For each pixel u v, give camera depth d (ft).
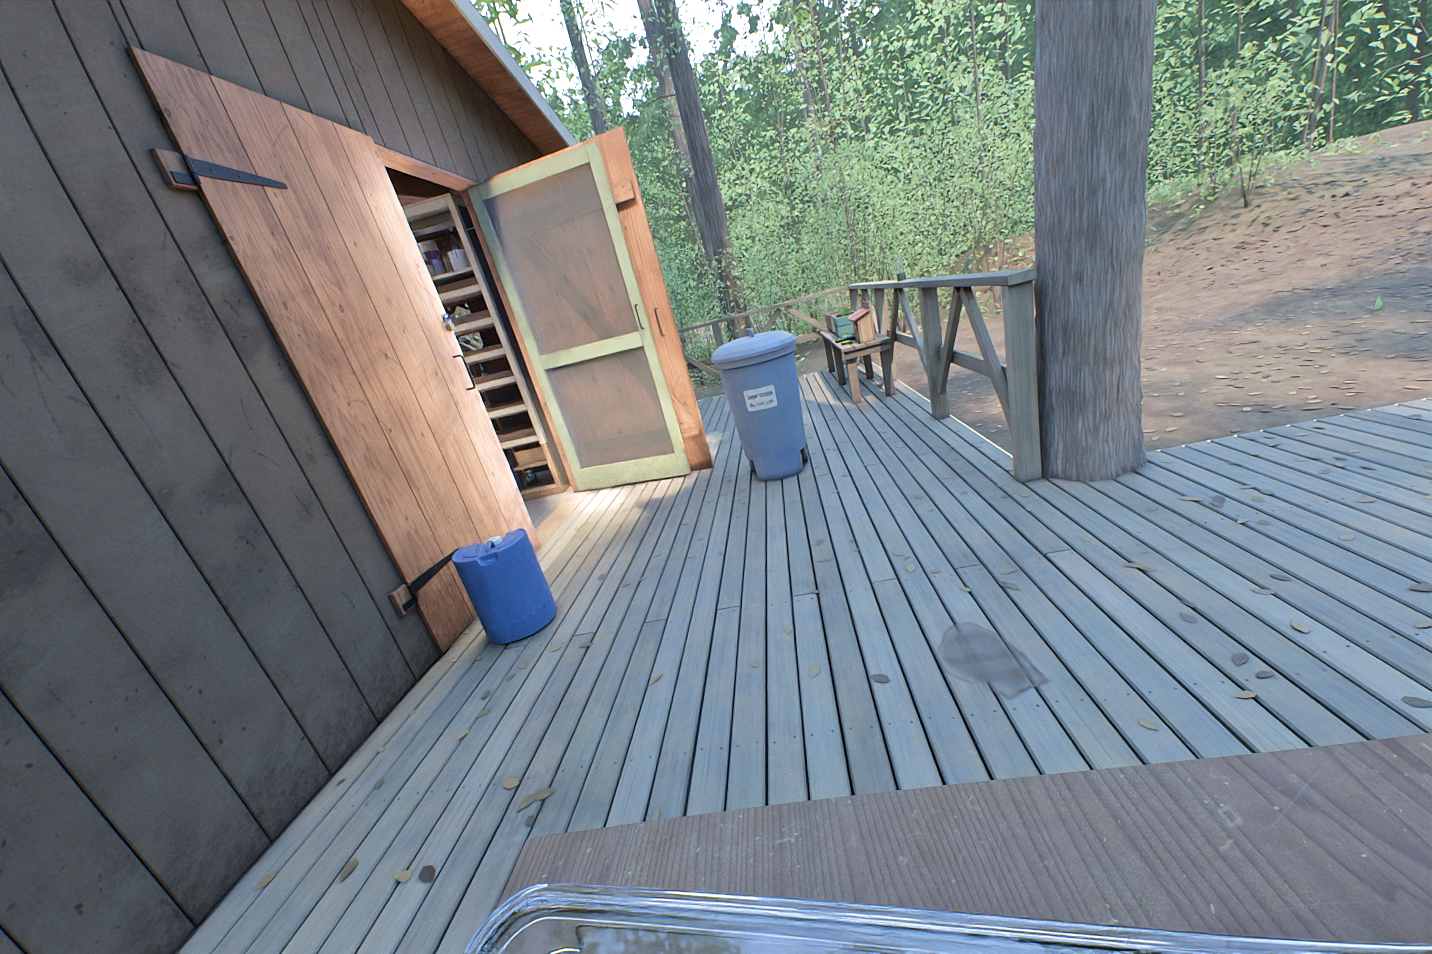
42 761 3.503
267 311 5.601
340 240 6.763
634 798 4.179
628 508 10.753
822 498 8.824
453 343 8.571
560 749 4.870
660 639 6.135
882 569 6.357
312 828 4.766
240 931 3.986
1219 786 0.825
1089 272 6.347
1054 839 0.806
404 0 9.399
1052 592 5.265
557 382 11.972
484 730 5.392
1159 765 0.873
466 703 5.898
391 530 6.553
